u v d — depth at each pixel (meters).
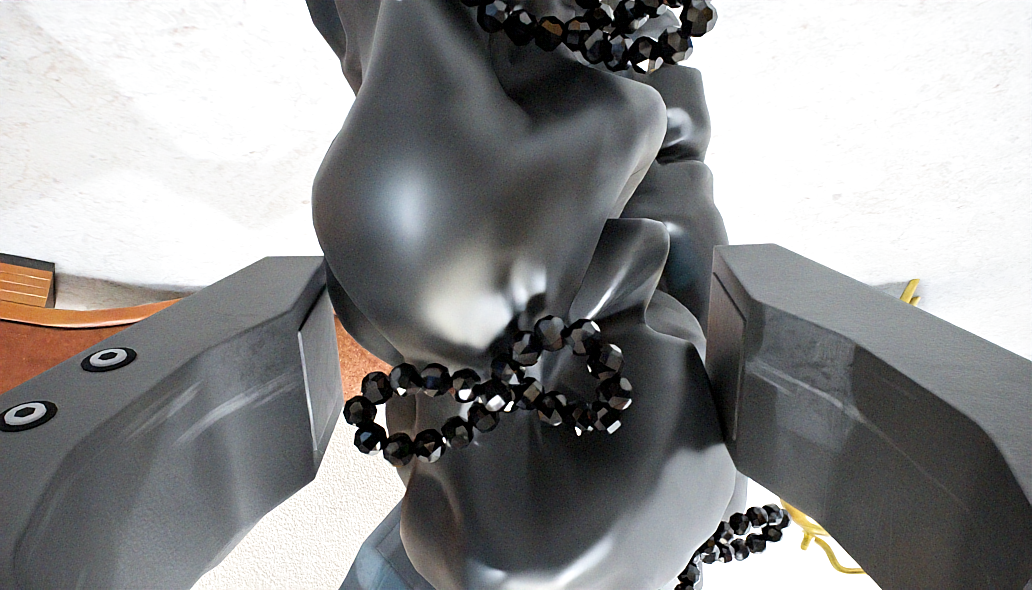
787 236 0.393
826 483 0.094
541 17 0.108
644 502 0.099
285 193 0.354
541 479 0.104
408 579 0.186
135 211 0.371
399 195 0.088
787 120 0.301
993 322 0.508
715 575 0.806
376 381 0.098
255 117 0.300
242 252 0.413
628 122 0.095
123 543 0.079
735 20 0.250
